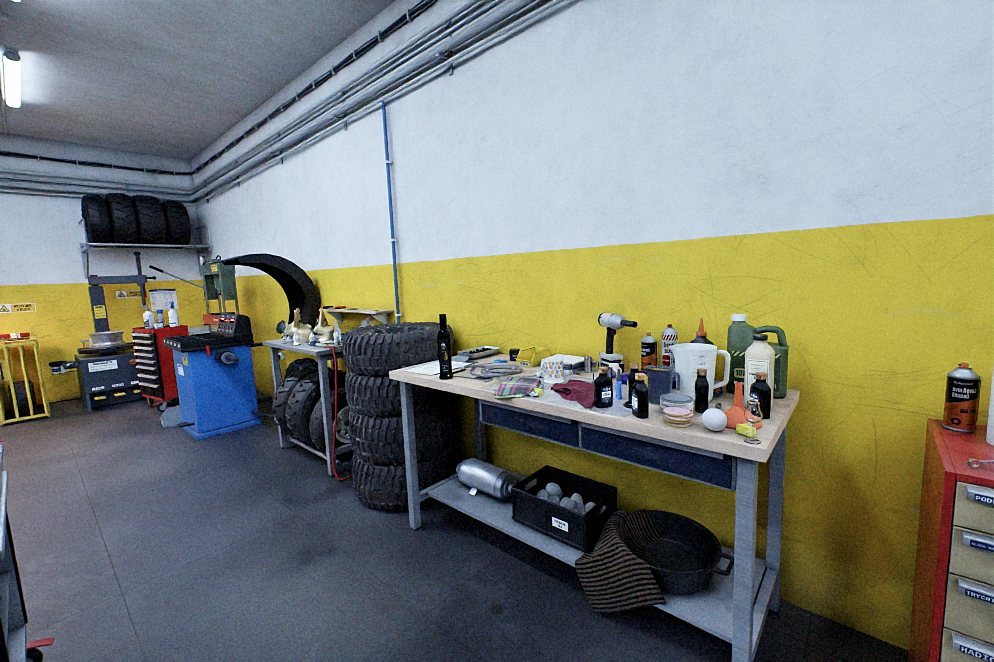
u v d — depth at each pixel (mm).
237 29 3068
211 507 2609
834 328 1496
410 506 2278
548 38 2106
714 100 1660
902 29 1302
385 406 2381
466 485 2385
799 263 1541
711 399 1488
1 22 2809
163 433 3982
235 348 3953
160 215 5418
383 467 2453
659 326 1907
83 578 2011
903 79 1313
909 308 1364
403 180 2989
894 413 1418
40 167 5077
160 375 4593
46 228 5138
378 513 2465
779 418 1295
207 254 6026
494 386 1802
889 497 1451
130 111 4399
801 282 1544
